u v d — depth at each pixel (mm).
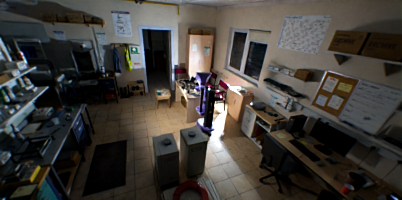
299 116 2632
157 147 2104
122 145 3181
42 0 3599
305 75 2500
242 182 2617
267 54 3404
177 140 3428
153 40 7853
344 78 2182
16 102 1922
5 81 1729
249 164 2967
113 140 3295
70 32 4037
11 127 2028
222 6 4697
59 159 2326
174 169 2215
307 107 2726
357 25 2000
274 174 2666
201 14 5015
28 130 2149
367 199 1703
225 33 4826
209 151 3198
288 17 2851
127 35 4529
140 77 5217
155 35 7800
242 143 3482
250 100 3987
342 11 2123
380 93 1874
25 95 2140
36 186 1478
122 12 4241
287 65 2988
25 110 2311
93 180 2468
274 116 3163
